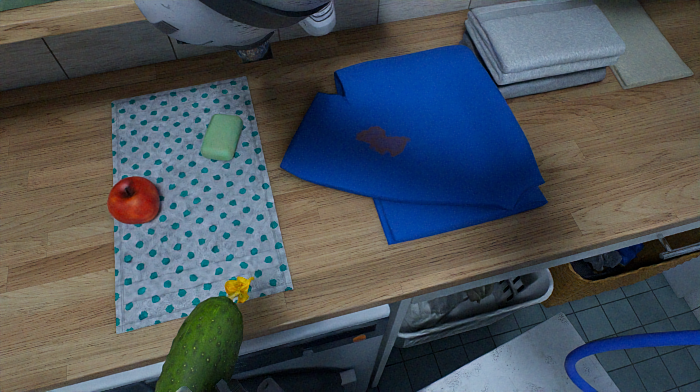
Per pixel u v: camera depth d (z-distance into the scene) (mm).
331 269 699
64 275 689
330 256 710
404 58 847
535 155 808
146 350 637
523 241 726
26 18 467
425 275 696
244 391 306
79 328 650
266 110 851
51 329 649
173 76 892
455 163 775
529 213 751
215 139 776
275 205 753
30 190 761
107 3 479
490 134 784
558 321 667
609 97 877
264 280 685
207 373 324
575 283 1340
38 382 614
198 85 874
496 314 1251
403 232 719
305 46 935
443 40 948
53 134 819
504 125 777
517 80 809
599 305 1603
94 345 639
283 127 832
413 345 1510
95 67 883
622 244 819
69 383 631
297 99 865
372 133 806
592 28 825
